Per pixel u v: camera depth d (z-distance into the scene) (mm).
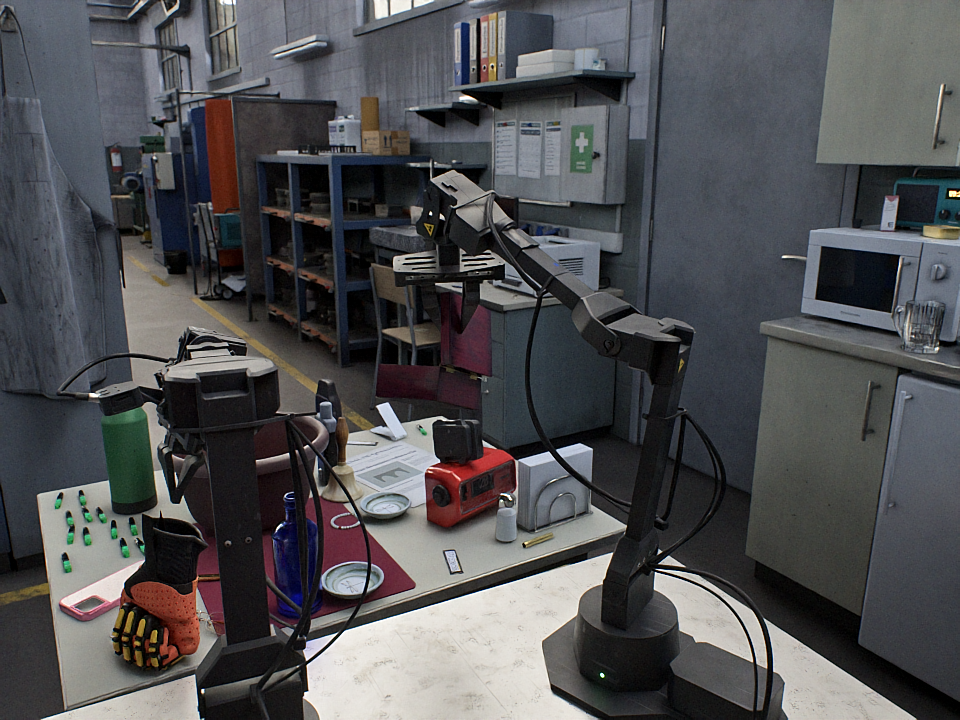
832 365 2201
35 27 2334
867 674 2147
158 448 1020
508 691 946
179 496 1028
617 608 930
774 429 2404
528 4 4079
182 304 7254
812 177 2799
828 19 2665
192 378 668
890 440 2040
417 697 936
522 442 3642
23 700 2040
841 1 2322
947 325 2043
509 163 4404
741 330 3170
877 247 2179
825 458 2262
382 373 1126
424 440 1827
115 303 2624
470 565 1278
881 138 2275
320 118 6470
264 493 1324
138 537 1368
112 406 947
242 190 6262
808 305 2394
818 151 2454
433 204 974
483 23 3940
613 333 847
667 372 849
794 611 2440
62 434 2632
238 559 711
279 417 710
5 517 2621
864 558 2198
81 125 2454
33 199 2293
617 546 924
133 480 1439
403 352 4476
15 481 2590
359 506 1489
